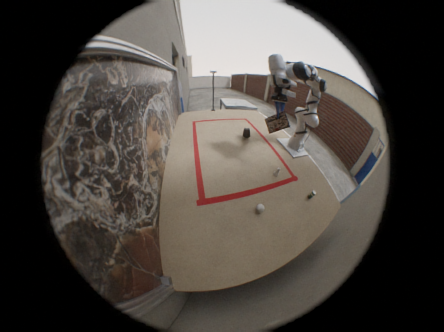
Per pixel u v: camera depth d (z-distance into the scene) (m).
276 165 0.652
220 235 0.367
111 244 0.094
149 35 0.172
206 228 0.389
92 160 0.108
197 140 0.841
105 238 0.086
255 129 1.015
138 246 0.186
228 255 0.303
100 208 0.109
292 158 0.710
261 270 0.235
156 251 0.266
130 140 0.273
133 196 0.256
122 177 0.218
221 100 2.382
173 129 0.963
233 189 0.529
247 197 0.495
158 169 0.518
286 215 0.405
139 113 0.322
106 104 0.130
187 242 0.339
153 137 0.480
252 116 1.309
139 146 0.336
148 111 0.405
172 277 0.211
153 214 0.360
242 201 0.480
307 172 0.601
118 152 0.208
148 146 0.418
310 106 0.474
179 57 1.496
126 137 0.248
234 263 0.276
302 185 0.524
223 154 0.720
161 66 0.466
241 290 0.305
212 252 0.314
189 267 0.258
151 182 0.411
